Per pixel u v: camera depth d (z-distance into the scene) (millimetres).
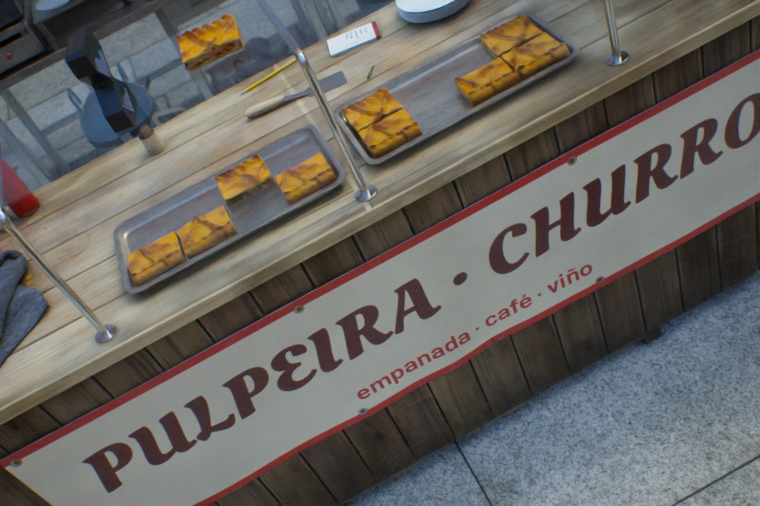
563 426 2117
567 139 1655
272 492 1971
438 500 2094
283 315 1646
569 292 1919
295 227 1594
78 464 1684
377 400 1893
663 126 1720
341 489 2059
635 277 1999
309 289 1643
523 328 1948
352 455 1996
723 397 2028
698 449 1961
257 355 1686
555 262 1845
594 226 1818
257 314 1632
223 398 1723
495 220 1706
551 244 1806
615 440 2045
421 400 1969
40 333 1633
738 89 1736
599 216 1805
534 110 1595
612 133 1679
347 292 1674
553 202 1733
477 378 2013
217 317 1601
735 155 1848
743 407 1994
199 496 1872
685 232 1935
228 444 1807
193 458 1793
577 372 2128
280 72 2013
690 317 2211
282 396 1783
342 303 1686
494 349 1955
